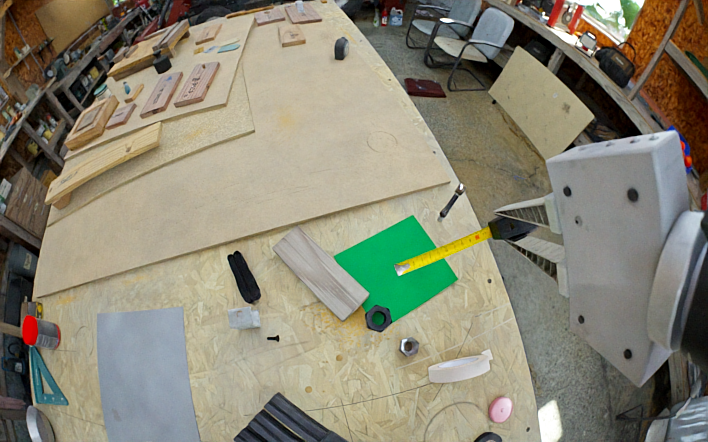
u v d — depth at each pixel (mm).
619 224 72
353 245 481
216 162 570
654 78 850
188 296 434
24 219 1214
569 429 842
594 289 98
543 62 1671
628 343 66
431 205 519
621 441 615
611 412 794
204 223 494
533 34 2134
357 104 655
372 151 573
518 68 1833
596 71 1060
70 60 2100
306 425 310
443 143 1893
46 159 1839
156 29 2651
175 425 313
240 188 532
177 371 364
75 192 542
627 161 58
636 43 867
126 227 493
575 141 1533
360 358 387
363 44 869
